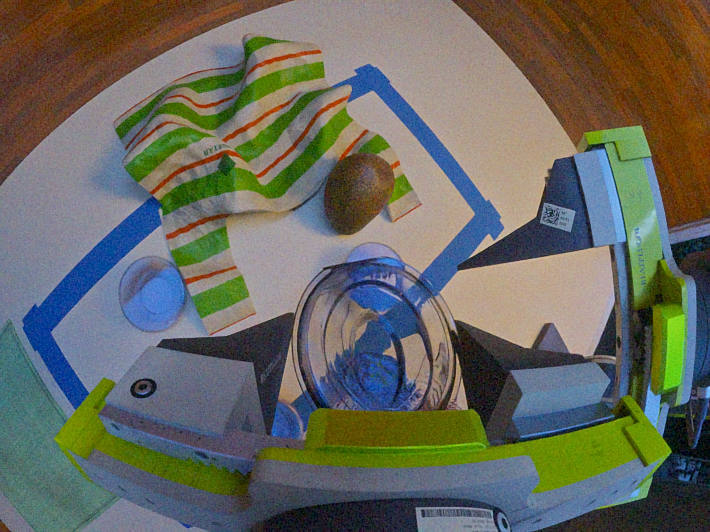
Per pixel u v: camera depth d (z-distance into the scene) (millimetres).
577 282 530
